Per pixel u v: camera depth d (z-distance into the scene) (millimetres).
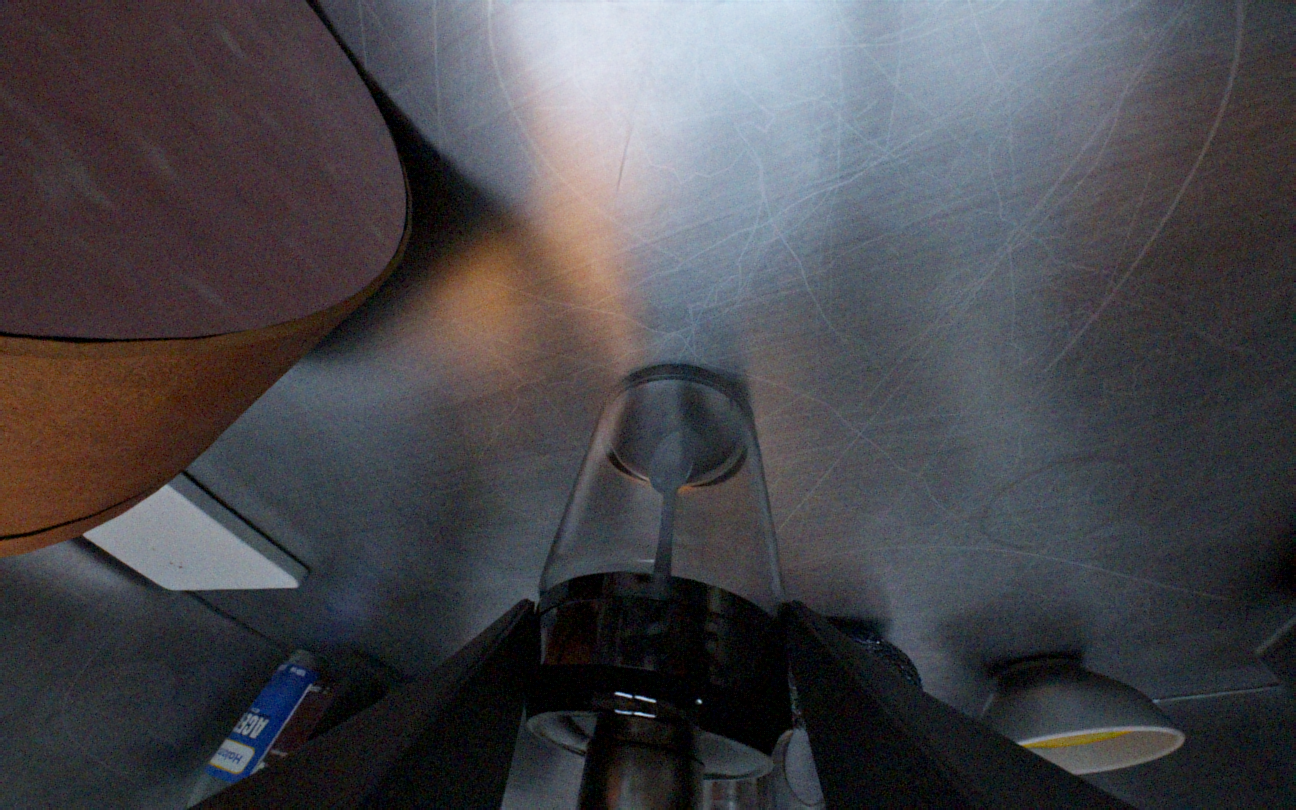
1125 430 109
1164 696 208
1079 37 64
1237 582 141
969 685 226
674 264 103
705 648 55
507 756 65
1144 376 99
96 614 317
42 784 258
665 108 83
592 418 140
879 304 100
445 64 83
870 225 90
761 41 73
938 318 100
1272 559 130
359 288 67
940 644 200
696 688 52
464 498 183
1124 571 146
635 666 53
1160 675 193
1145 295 87
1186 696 204
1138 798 182
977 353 104
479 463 165
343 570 260
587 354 124
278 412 167
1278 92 60
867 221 89
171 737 341
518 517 185
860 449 130
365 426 163
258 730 344
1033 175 78
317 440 175
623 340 119
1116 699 157
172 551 274
